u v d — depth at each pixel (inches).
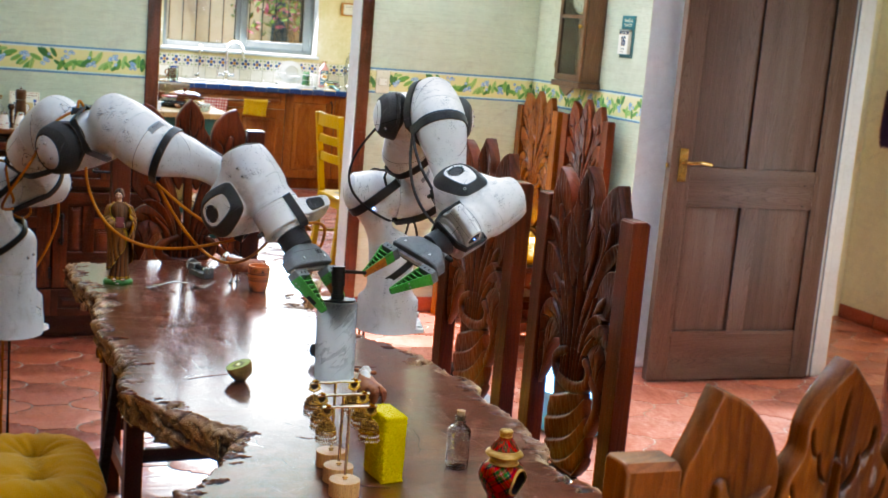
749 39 218.89
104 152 95.37
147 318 116.52
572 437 110.64
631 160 227.47
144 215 148.44
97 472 104.96
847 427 45.64
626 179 229.04
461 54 258.02
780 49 221.43
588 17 235.12
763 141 223.33
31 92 226.26
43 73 228.26
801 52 223.03
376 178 115.76
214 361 104.12
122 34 232.11
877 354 261.73
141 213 148.19
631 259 101.13
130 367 100.60
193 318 117.99
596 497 80.39
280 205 85.37
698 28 214.42
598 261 107.07
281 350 109.33
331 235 350.21
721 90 218.97
